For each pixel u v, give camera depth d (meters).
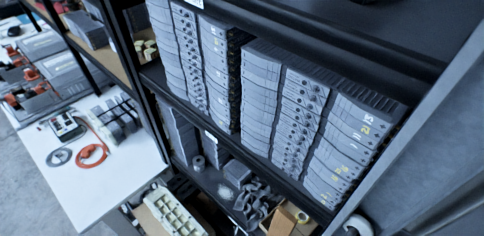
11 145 2.392
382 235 0.291
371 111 0.332
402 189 0.251
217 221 1.414
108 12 0.706
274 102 0.466
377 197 0.281
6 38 2.249
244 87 0.492
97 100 1.703
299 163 0.517
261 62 0.419
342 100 0.356
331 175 0.455
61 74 1.590
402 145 0.194
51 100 1.621
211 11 0.405
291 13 0.306
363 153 0.375
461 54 0.143
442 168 0.209
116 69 1.153
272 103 0.471
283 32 0.328
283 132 0.499
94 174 1.320
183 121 0.976
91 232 1.855
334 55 0.295
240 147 0.629
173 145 1.153
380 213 0.293
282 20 0.320
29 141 1.467
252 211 1.030
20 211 1.961
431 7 0.312
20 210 1.966
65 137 1.442
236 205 1.056
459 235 0.162
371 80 0.281
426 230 0.425
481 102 0.165
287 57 0.417
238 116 0.636
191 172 1.164
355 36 0.268
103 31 1.243
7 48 1.827
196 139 1.135
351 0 0.299
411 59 0.242
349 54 0.285
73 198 1.230
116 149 1.429
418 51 0.246
